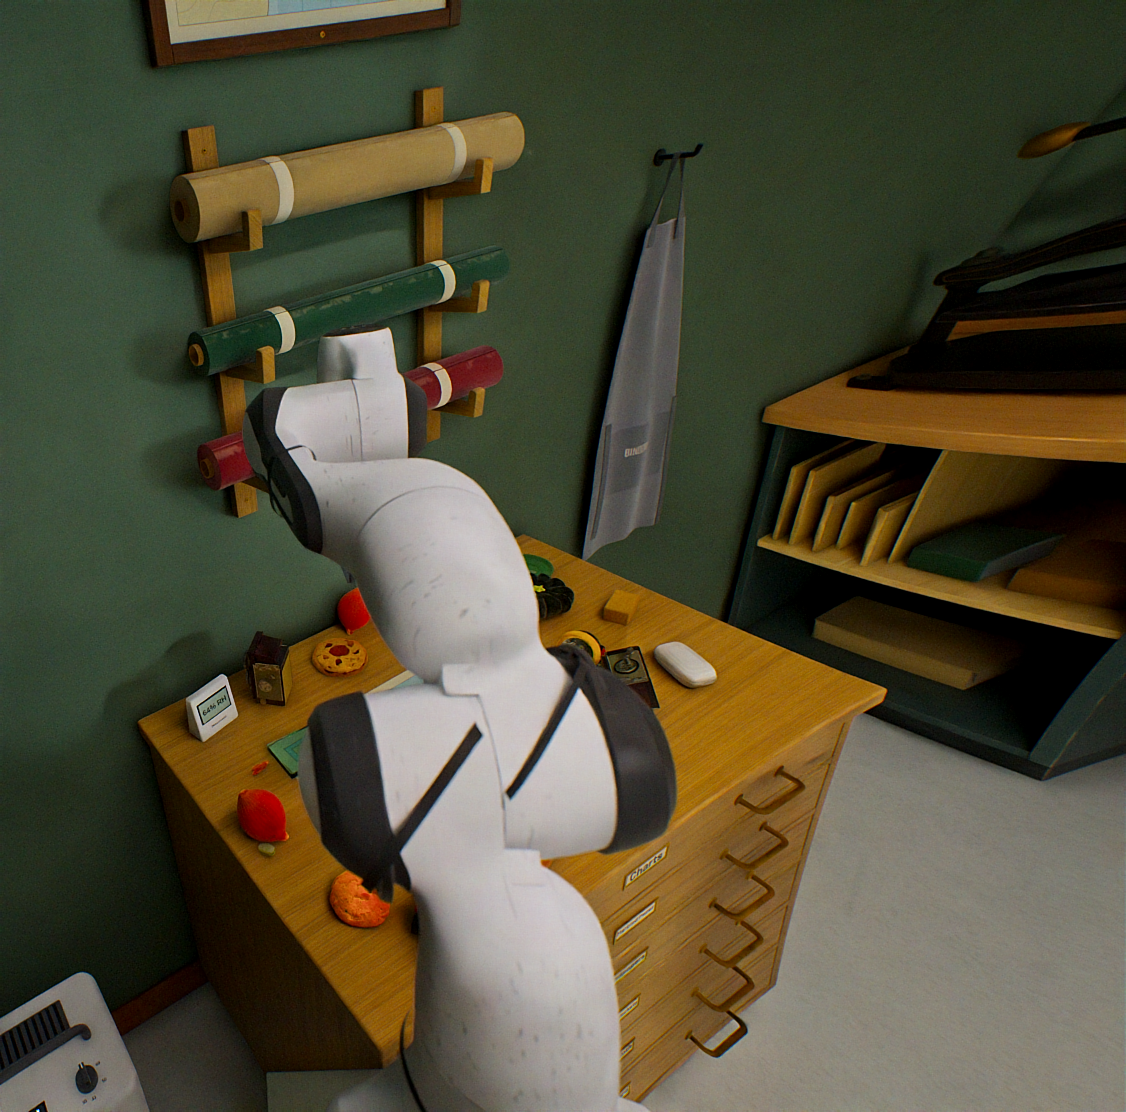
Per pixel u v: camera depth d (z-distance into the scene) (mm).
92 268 1089
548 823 421
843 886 1872
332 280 1294
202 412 1264
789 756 1175
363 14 1133
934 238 2163
